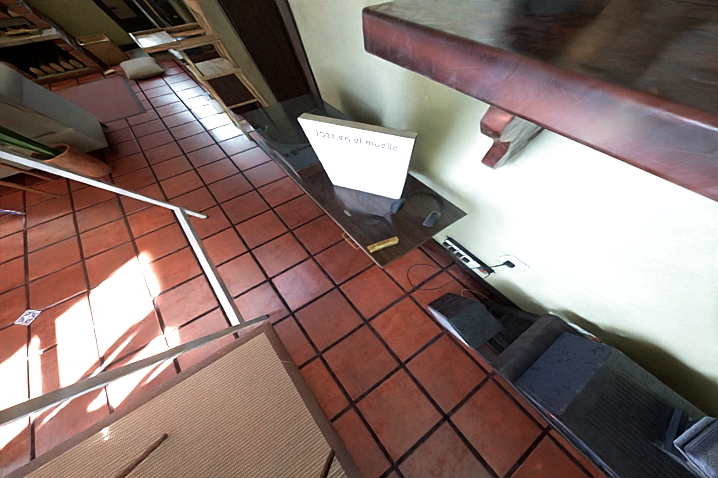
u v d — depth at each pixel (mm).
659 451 383
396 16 167
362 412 835
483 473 743
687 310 374
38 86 1501
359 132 385
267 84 1360
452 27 151
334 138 429
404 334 980
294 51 1269
